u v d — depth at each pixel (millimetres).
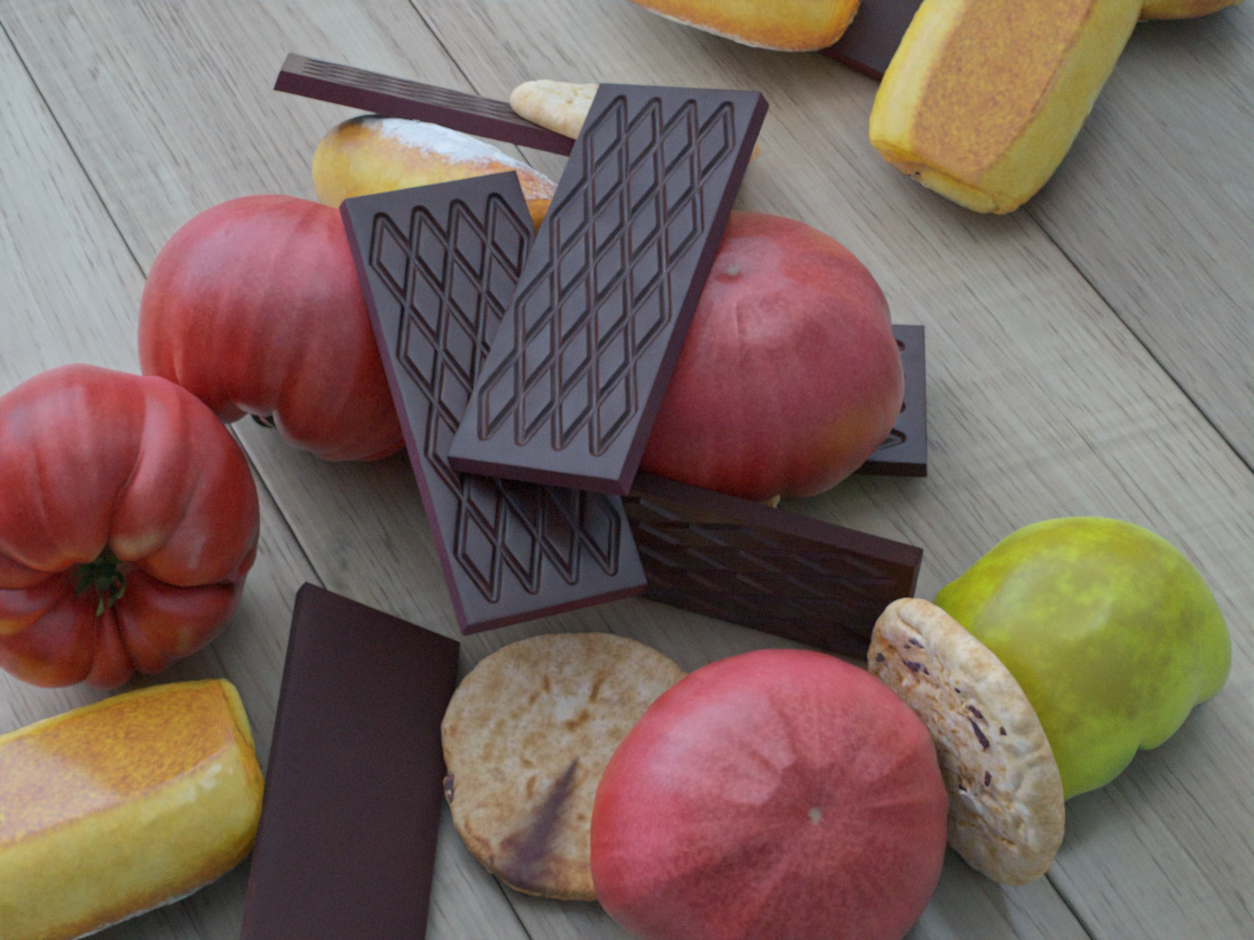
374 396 730
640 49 904
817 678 656
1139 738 689
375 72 846
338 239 730
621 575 701
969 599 700
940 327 828
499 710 734
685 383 699
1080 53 821
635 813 642
